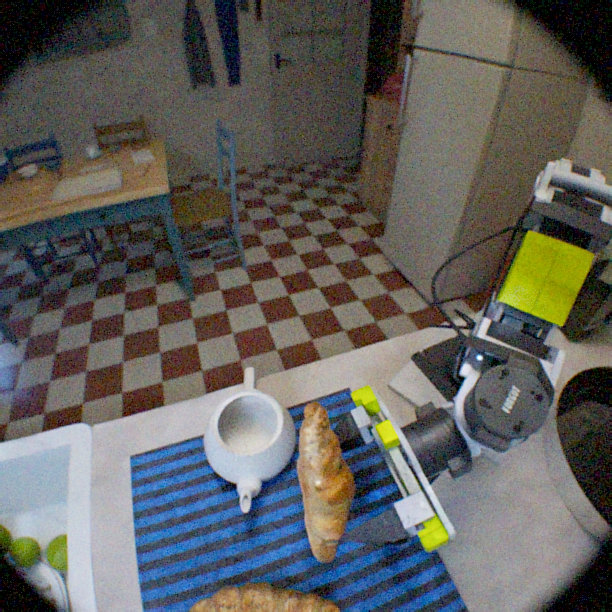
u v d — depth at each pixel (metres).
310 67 3.008
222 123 3.225
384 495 0.439
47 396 1.570
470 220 1.600
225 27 2.561
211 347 1.798
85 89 2.595
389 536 0.273
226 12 2.480
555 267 0.299
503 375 0.248
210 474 0.461
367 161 2.656
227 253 2.432
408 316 1.953
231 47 2.755
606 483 0.426
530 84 1.179
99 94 2.667
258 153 3.558
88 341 1.834
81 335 1.867
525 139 1.365
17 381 1.630
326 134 3.535
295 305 2.029
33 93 2.431
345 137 3.632
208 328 1.899
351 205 2.946
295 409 0.534
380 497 0.437
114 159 1.811
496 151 1.361
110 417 1.498
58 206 1.405
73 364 1.716
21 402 1.540
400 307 2.007
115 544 0.394
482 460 0.471
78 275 2.278
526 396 0.238
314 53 2.936
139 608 0.343
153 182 1.538
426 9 1.324
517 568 0.365
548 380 0.266
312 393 0.559
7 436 1.404
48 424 1.461
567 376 0.571
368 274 2.239
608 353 0.605
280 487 0.449
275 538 0.403
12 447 0.481
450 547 0.391
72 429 0.509
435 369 0.566
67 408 1.526
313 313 1.977
